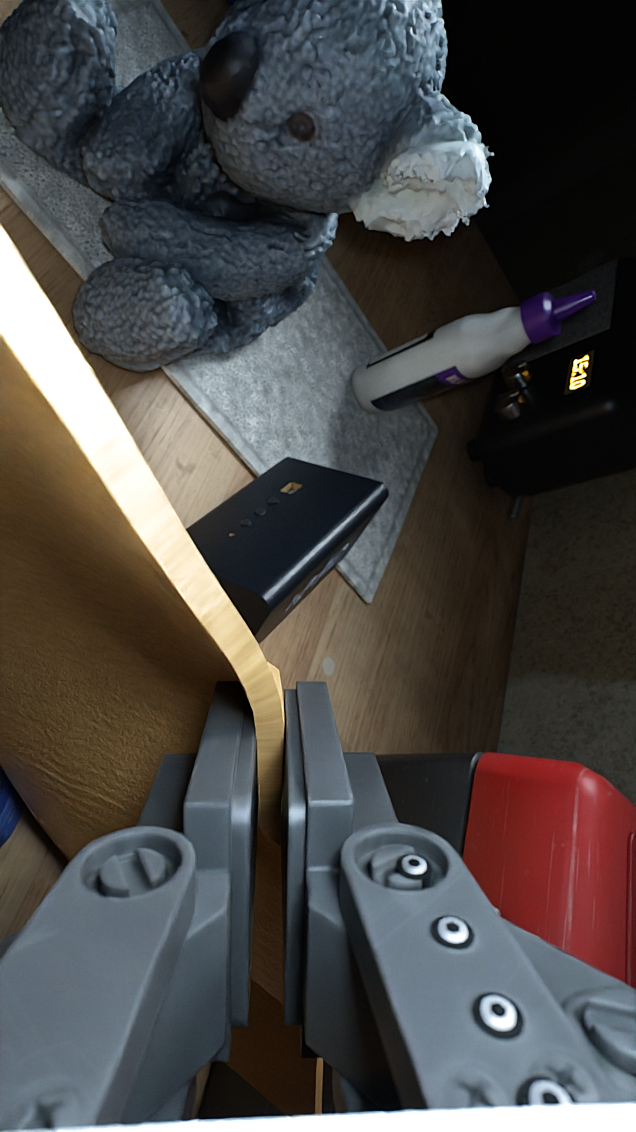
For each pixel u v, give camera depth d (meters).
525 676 0.579
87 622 0.120
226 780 0.069
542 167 1.264
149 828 0.064
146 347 0.285
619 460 0.530
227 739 0.079
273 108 0.237
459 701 0.515
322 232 0.315
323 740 0.079
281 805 0.102
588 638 0.559
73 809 0.175
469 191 0.251
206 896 0.062
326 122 0.241
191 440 0.353
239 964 0.069
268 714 0.082
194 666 0.113
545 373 0.574
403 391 0.443
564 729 0.523
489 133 1.630
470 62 2.286
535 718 0.546
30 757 0.172
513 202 1.255
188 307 0.276
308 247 0.312
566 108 1.372
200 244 0.301
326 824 0.065
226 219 0.312
